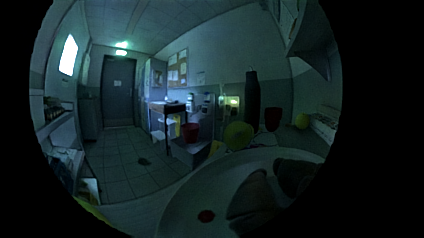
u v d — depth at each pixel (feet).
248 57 2.906
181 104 4.764
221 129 3.213
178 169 2.914
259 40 2.508
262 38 2.403
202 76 4.519
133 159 3.121
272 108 0.945
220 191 0.247
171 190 0.303
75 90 2.653
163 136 4.733
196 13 3.844
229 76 3.507
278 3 0.921
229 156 0.488
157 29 5.100
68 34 1.097
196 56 4.882
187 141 3.514
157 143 5.124
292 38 0.460
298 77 1.207
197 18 4.231
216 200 0.192
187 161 2.944
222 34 3.715
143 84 6.696
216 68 3.971
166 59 7.228
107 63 6.359
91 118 3.464
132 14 3.393
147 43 6.730
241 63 3.128
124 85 7.588
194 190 0.270
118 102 7.048
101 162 2.031
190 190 0.266
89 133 3.137
